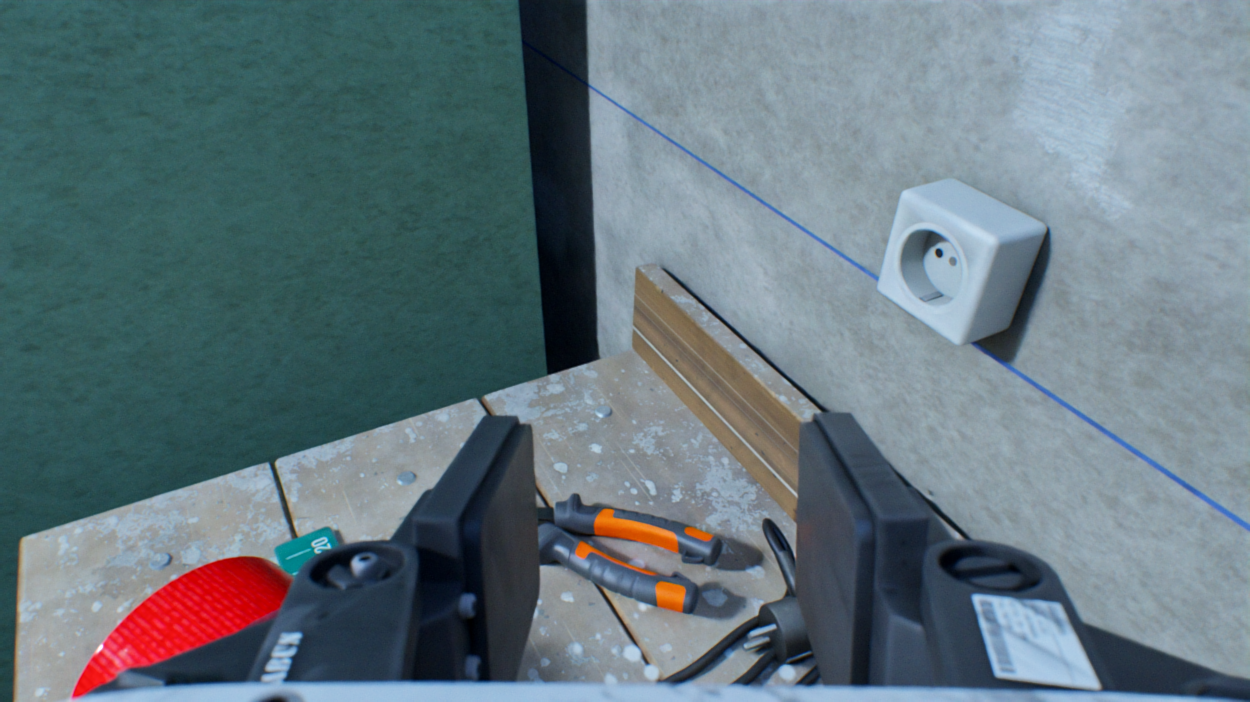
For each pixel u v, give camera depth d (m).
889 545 0.086
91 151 0.586
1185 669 0.072
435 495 0.094
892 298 0.437
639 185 0.730
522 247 0.798
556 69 0.816
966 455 0.472
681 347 0.681
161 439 0.711
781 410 0.575
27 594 0.535
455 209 0.744
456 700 0.051
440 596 0.087
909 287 0.427
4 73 0.541
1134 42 0.330
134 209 0.617
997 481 0.457
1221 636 0.367
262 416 0.748
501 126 0.729
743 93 0.563
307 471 0.631
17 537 0.691
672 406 0.704
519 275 0.812
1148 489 0.378
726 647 0.510
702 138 0.622
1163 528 0.377
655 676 0.499
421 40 0.660
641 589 0.521
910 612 0.082
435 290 0.773
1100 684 0.061
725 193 0.615
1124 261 0.359
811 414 0.562
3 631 0.724
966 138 0.413
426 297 0.772
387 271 0.740
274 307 0.705
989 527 0.472
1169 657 0.073
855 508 0.090
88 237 0.610
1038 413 0.420
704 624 0.530
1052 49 0.361
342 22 0.626
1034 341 0.411
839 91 0.482
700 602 0.543
